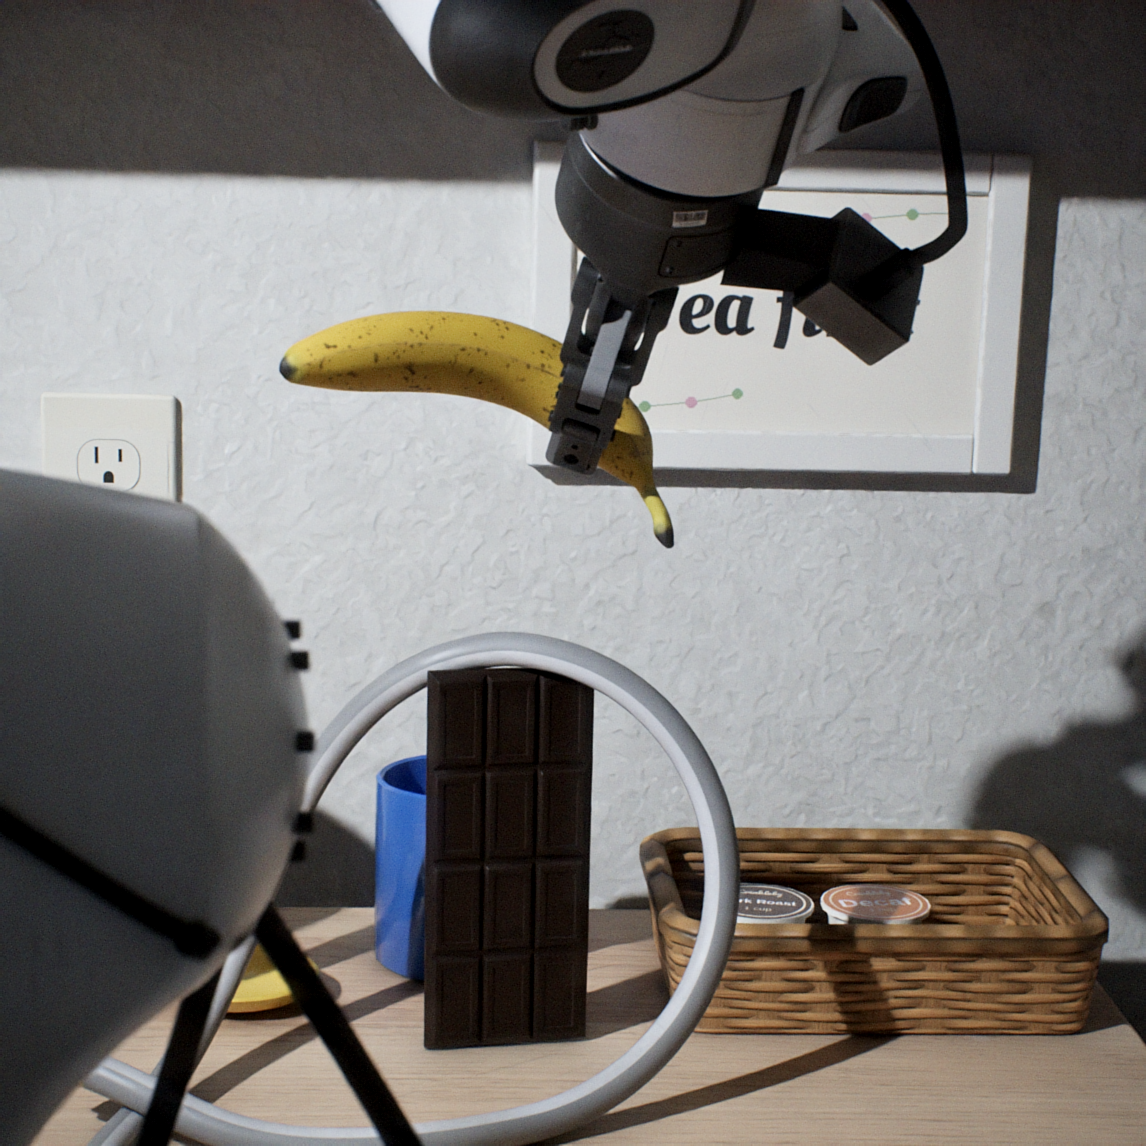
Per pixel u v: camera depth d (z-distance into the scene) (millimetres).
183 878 404
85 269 1194
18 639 393
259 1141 891
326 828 1262
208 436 1215
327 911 1188
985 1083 997
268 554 1230
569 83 694
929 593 1256
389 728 1253
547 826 1002
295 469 1221
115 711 396
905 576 1253
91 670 396
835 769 1273
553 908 1011
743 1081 992
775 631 1255
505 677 985
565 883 1010
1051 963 1038
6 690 389
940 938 1028
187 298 1200
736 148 784
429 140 1192
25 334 1199
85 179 1185
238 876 414
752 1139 936
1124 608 1264
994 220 1199
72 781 392
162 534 420
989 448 1224
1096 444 1245
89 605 401
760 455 1218
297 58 1179
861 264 859
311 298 1204
